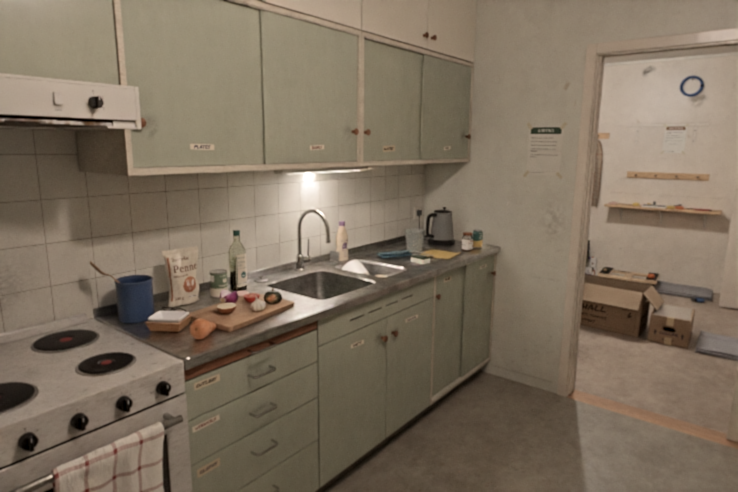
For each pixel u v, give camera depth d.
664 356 3.793
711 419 2.916
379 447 2.605
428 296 2.675
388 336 2.419
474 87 3.250
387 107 2.600
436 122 2.968
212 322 1.742
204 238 2.206
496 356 3.431
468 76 3.203
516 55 3.055
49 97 1.273
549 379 3.222
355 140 2.411
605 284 4.578
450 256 2.992
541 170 3.060
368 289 2.280
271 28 1.938
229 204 2.288
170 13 1.630
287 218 2.580
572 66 2.869
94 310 1.867
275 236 2.531
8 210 1.619
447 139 3.093
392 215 3.314
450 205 3.482
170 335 1.710
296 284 2.506
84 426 1.267
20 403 1.240
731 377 3.455
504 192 3.227
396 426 2.581
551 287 3.128
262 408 1.825
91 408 1.308
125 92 1.419
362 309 2.228
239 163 1.915
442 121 3.020
